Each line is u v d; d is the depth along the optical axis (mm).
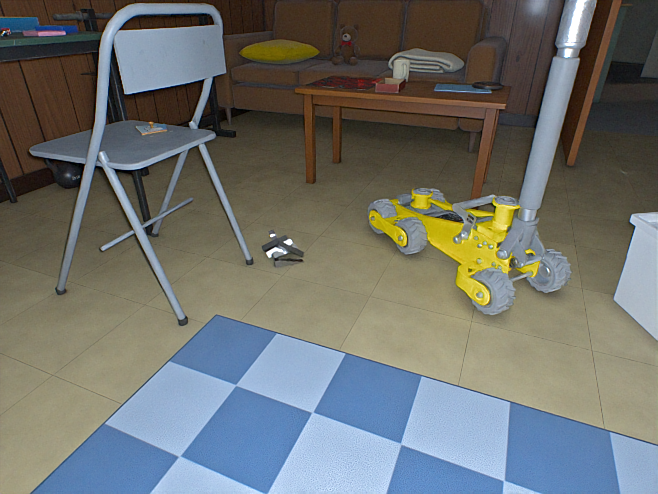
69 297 1318
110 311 1258
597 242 1628
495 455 850
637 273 1202
